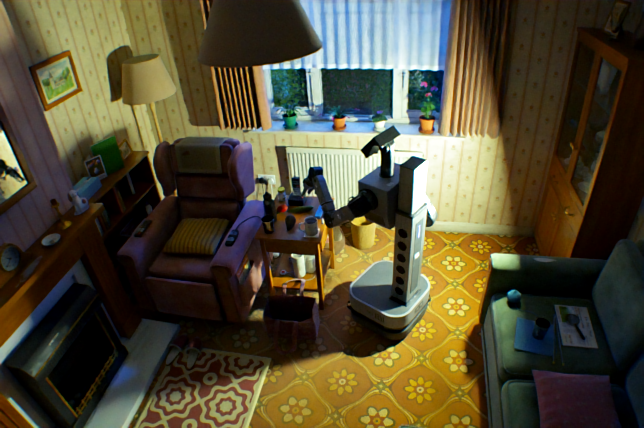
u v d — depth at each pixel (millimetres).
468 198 3407
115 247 2925
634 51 1967
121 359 2544
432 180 3376
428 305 2943
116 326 2691
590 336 2063
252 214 2841
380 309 2599
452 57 2681
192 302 2688
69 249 2189
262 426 2260
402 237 2359
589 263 2305
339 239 3478
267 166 3580
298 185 2898
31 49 2231
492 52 2637
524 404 1808
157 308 2811
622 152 2117
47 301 2103
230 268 2452
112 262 2557
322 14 2835
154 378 2535
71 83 2567
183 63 3171
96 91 2831
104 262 2479
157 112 3462
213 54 954
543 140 3007
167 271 2668
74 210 2285
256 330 2841
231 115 3284
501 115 2915
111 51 2937
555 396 1695
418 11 2716
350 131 3266
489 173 3246
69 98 2580
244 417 2300
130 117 3256
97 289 2494
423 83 3020
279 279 2981
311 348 2699
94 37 2739
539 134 2988
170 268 2673
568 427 1584
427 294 2715
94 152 2685
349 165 3369
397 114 3326
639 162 2126
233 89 3107
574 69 2587
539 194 3263
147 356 2617
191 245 2707
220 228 2853
